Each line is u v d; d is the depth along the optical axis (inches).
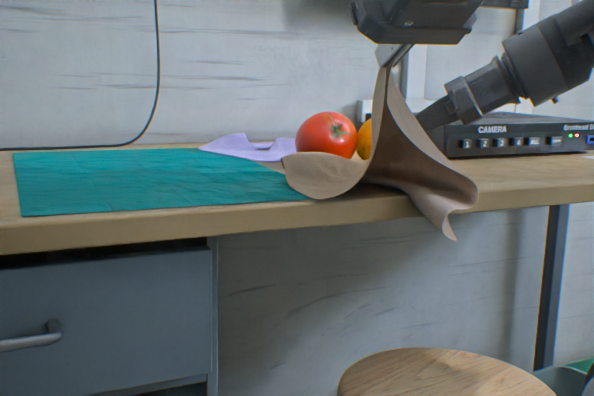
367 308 53.04
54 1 39.29
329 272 50.90
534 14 53.49
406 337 55.27
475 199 28.03
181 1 42.40
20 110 39.61
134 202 24.76
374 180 29.10
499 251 57.85
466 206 27.70
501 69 30.75
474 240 56.41
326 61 47.47
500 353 60.21
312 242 49.77
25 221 21.69
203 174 31.31
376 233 52.05
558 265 57.58
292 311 50.16
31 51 39.27
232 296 47.81
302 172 29.46
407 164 30.92
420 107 50.42
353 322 52.72
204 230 24.01
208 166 33.76
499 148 39.58
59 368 23.48
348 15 47.52
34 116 40.00
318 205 25.80
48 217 22.31
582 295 63.37
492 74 30.40
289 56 46.21
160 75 42.71
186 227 23.70
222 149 39.58
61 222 21.87
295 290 49.92
